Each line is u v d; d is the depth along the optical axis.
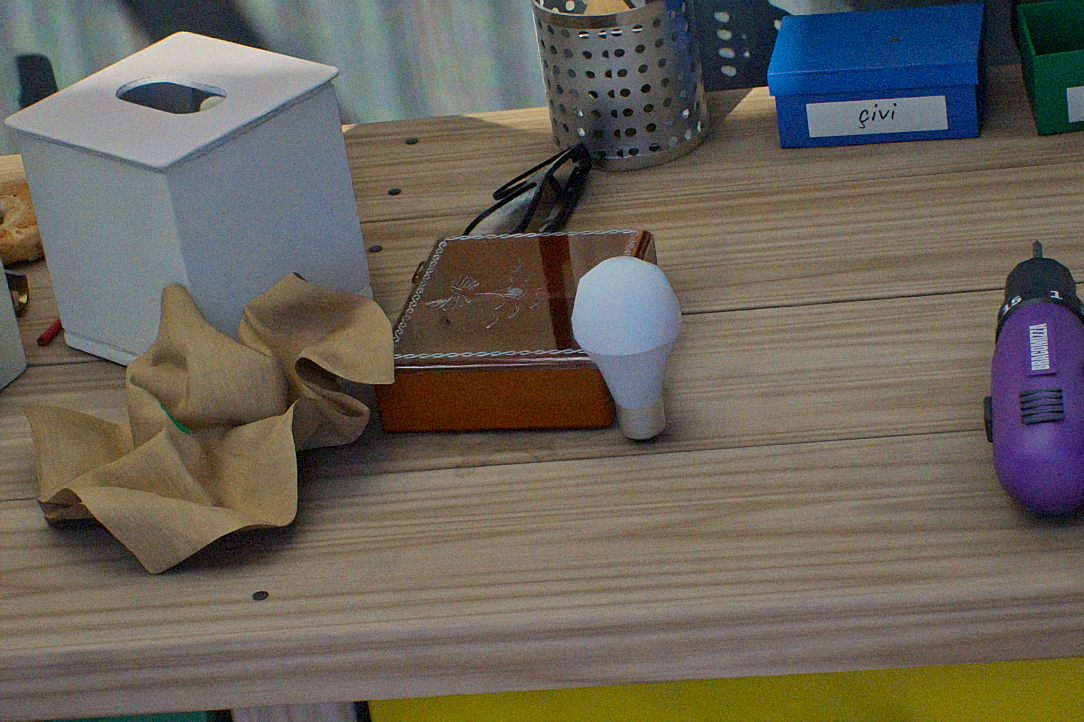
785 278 1.940
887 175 2.049
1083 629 1.611
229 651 1.672
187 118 1.885
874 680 1.687
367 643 1.661
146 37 2.358
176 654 1.677
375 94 2.353
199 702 1.690
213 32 2.357
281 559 1.732
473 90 2.345
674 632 1.638
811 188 2.046
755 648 1.637
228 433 1.835
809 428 1.776
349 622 1.666
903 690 1.688
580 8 2.163
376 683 1.672
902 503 1.690
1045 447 1.623
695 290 1.943
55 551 1.776
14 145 2.412
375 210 2.114
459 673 1.664
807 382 1.823
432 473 1.791
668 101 2.192
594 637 1.644
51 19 2.357
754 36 2.314
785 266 1.954
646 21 2.067
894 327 1.866
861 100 2.078
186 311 1.844
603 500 1.738
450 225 2.075
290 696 1.682
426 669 1.665
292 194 1.918
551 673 1.658
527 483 1.766
